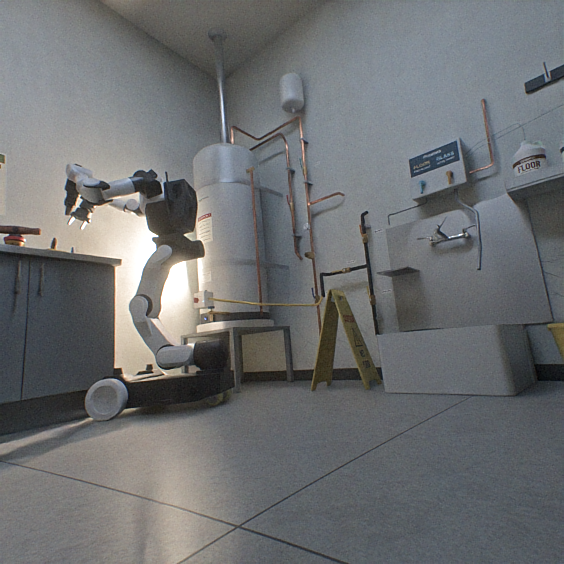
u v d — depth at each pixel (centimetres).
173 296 315.6
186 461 102.3
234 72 397.7
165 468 98.1
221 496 75.4
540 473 76.5
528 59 226.6
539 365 207.5
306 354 306.7
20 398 188.2
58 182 263.9
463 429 112.0
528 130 222.2
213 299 273.5
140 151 317.5
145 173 218.4
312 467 87.3
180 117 357.9
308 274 312.6
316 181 315.9
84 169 219.1
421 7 271.4
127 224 296.0
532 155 204.1
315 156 319.0
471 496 67.1
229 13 333.5
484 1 245.5
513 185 205.2
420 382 185.9
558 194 210.4
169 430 147.9
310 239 304.1
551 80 216.9
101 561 57.4
